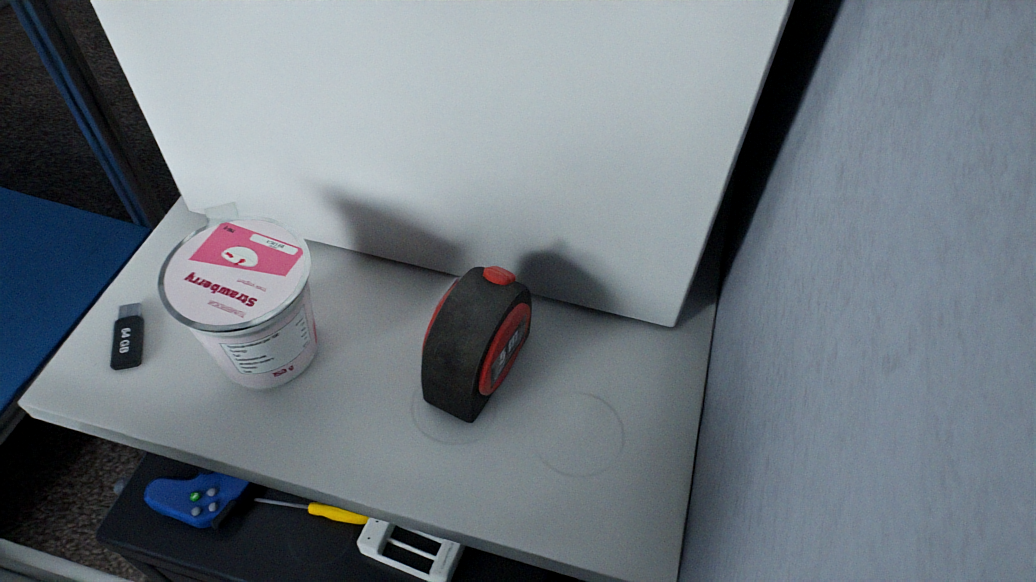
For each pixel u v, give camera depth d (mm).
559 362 427
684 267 393
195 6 346
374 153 390
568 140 347
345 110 372
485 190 389
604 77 315
